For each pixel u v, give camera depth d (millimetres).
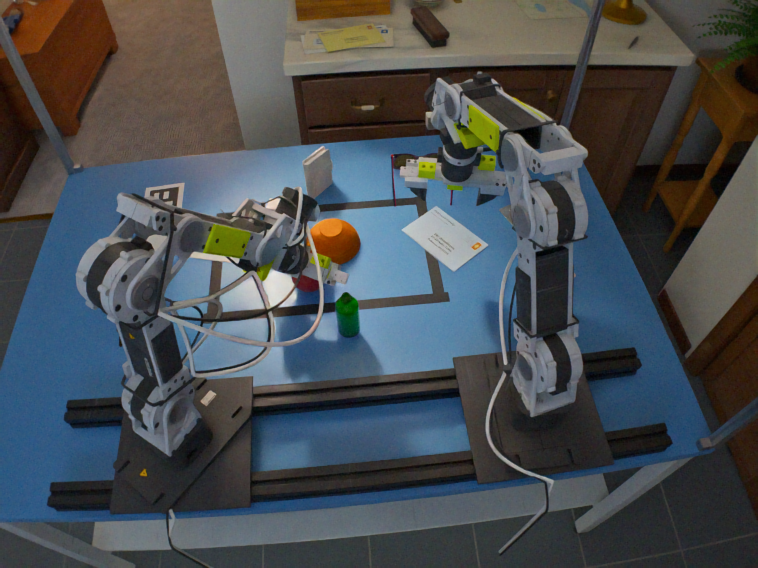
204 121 2647
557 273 708
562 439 841
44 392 956
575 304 1070
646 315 1050
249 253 760
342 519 1282
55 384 967
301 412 934
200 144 2533
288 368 990
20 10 2412
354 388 928
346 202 1252
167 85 2867
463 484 856
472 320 1050
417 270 1127
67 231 1211
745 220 1441
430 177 957
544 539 1449
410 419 927
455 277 1115
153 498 787
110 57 3098
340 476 834
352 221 1215
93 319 1058
